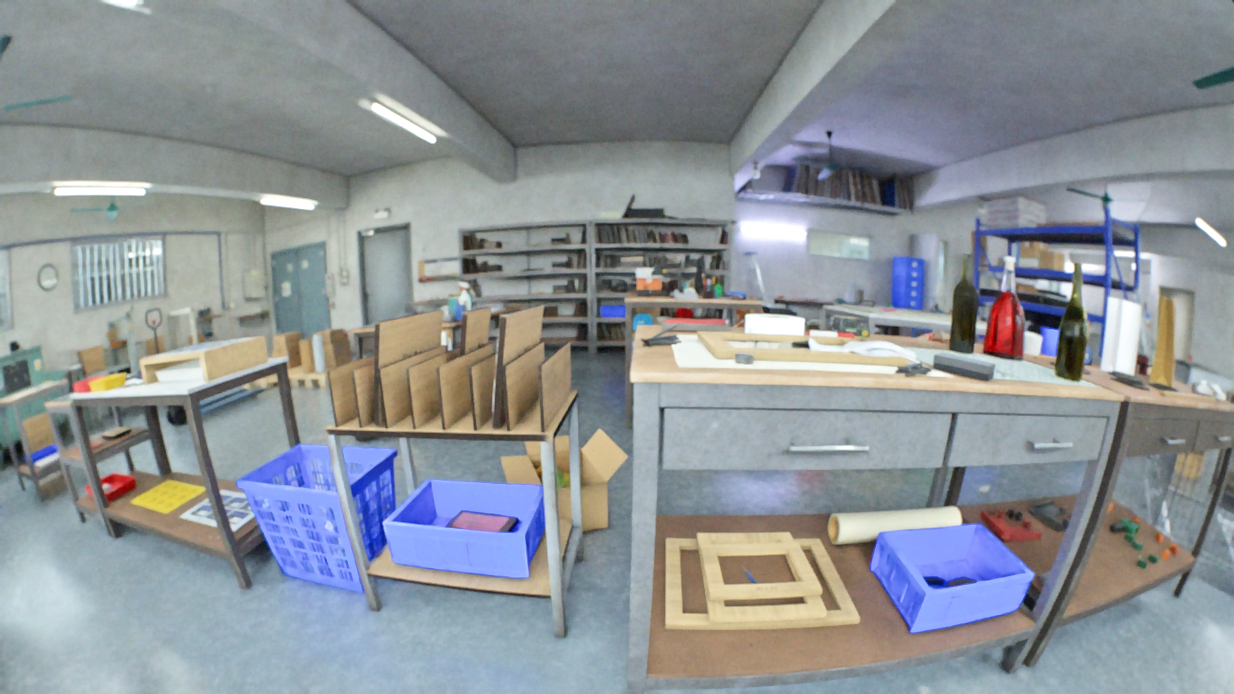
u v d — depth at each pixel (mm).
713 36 2862
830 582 1122
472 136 4529
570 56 3339
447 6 2303
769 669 875
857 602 1048
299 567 1431
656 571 1271
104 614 981
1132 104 1306
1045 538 1129
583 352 6398
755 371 714
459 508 1610
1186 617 597
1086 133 2167
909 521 1261
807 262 7373
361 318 7233
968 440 680
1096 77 1357
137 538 1517
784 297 7608
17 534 1197
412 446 2869
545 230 6554
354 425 1177
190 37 1581
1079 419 629
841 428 704
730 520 1532
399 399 1200
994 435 670
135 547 1443
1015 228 3034
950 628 874
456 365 1184
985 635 813
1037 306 2900
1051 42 1346
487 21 2603
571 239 6089
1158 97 958
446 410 1126
